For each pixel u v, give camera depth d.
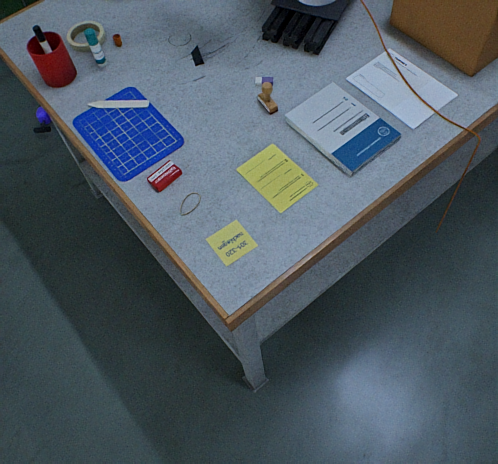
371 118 1.138
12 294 1.849
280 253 1.012
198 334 1.728
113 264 1.881
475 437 1.515
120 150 1.164
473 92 1.181
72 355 1.722
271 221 1.049
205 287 0.987
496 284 1.742
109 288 1.834
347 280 1.787
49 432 1.605
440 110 1.161
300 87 1.225
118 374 1.680
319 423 1.564
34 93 1.277
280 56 1.281
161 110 1.220
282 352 1.678
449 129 1.133
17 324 1.791
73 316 1.791
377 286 1.768
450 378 1.602
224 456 1.536
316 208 1.057
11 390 1.678
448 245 1.826
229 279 0.992
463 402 1.565
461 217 1.877
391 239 1.853
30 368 1.710
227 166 1.125
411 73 1.219
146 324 1.758
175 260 1.020
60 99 1.260
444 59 1.236
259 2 1.388
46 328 1.776
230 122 1.187
